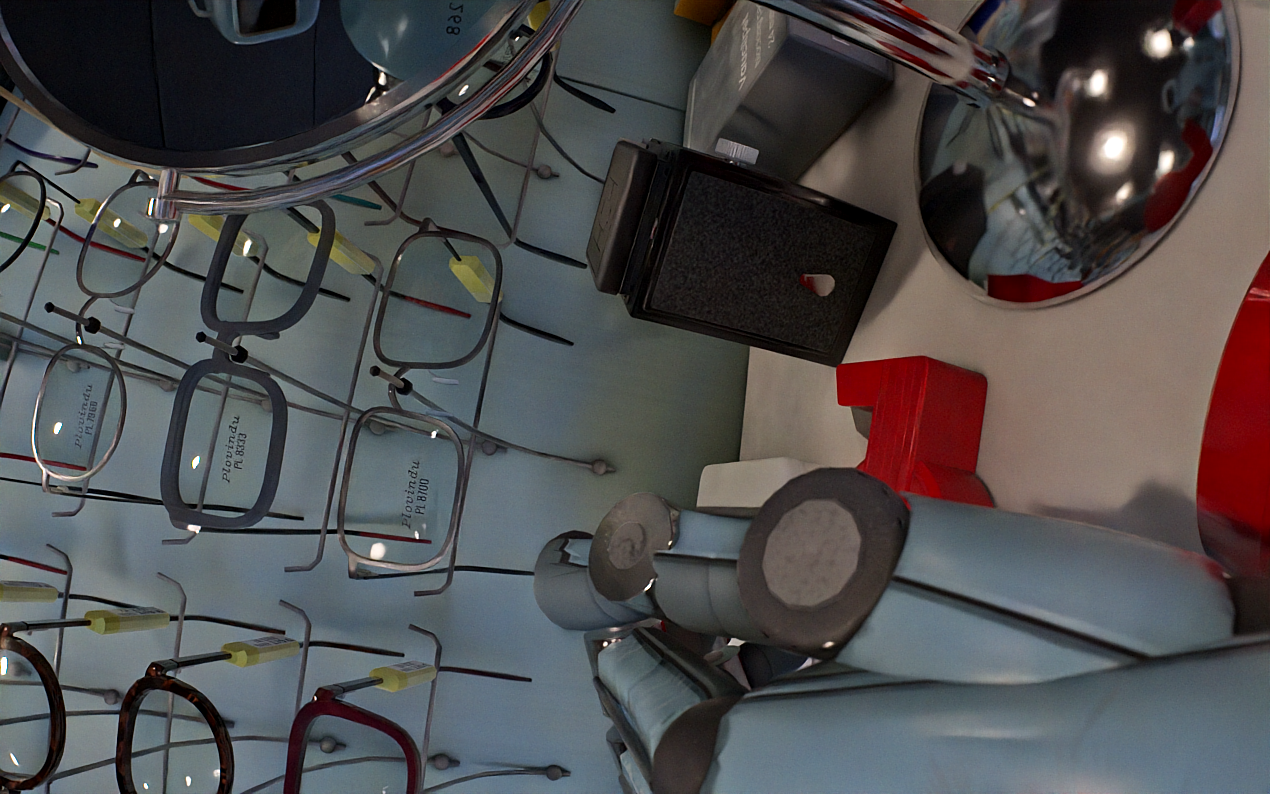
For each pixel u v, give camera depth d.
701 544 0.090
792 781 0.051
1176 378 0.129
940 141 0.200
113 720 0.280
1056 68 0.147
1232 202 0.115
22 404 0.294
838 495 0.072
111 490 0.302
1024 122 0.159
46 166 0.316
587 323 0.387
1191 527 0.118
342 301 0.353
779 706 0.059
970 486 0.186
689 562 0.087
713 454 0.393
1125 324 0.146
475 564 0.347
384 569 0.335
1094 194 0.143
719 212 0.253
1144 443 0.136
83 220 0.319
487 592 0.346
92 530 0.295
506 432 0.364
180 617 0.262
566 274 0.389
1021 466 0.178
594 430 0.377
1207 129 0.117
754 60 0.298
